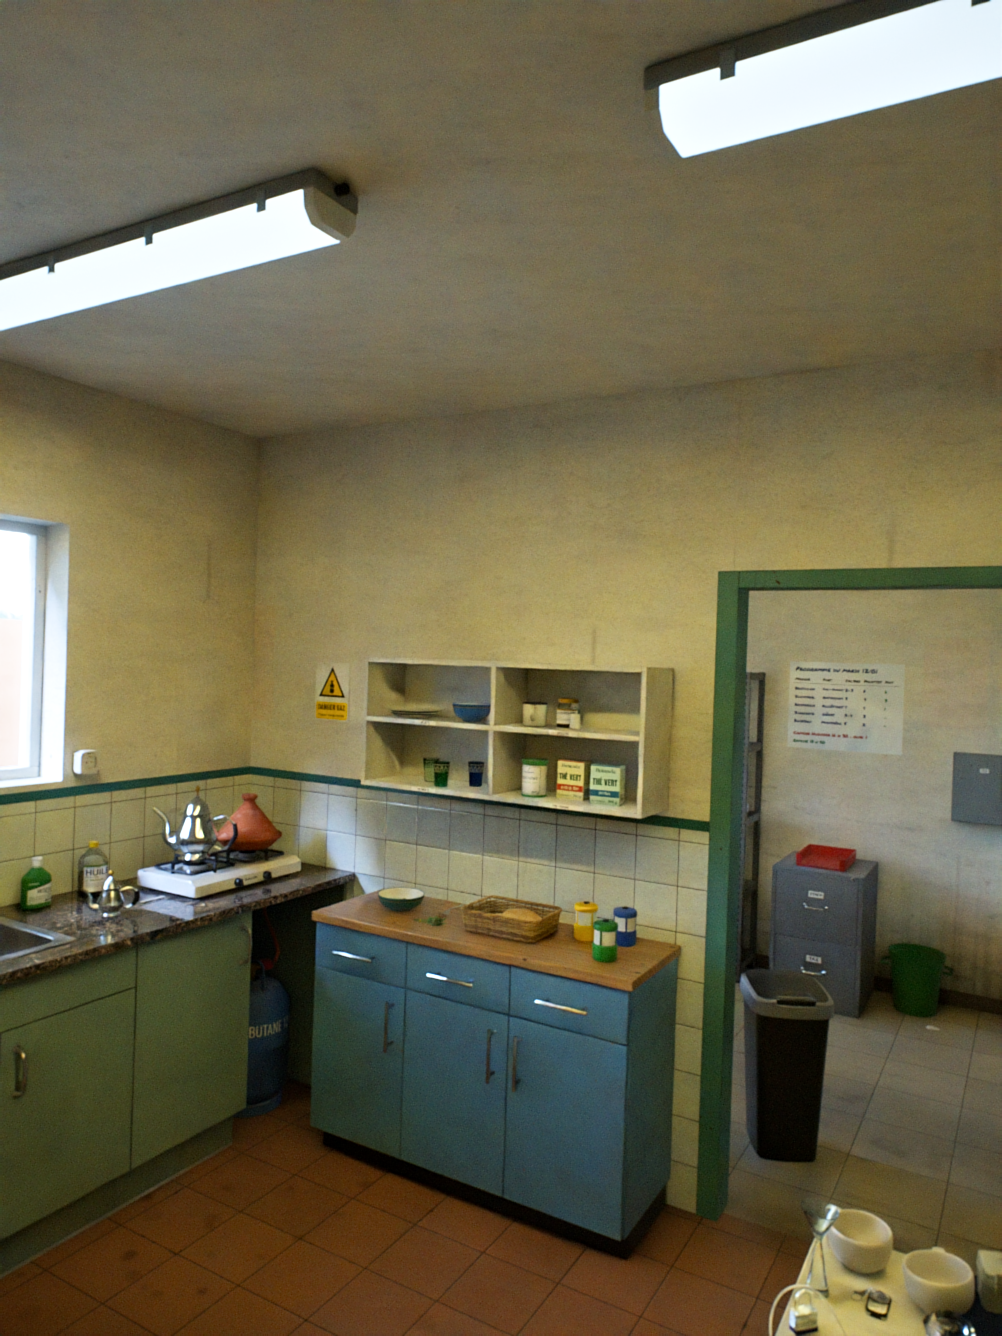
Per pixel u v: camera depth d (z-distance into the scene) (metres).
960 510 2.650
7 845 3.091
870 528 2.771
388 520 3.676
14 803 3.109
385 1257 2.741
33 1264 2.658
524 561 3.364
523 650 3.362
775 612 5.478
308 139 1.666
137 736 3.531
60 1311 2.475
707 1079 2.990
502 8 1.314
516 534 3.382
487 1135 2.933
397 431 3.659
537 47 1.395
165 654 3.631
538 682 3.315
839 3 1.282
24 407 3.100
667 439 3.095
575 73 1.454
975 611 4.947
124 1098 2.856
